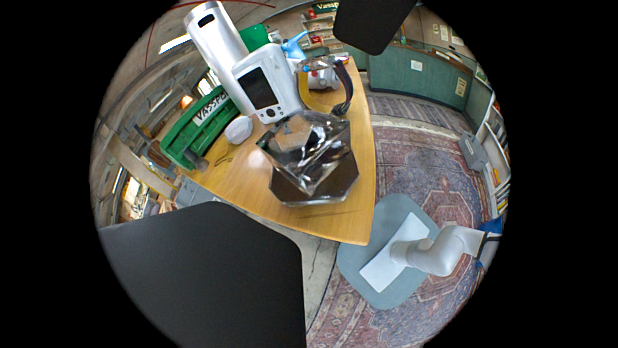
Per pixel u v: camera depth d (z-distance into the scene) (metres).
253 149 0.171
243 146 0.189
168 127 3.882
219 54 0.125
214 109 0.242
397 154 0.839
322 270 0.609
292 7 1.032
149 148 1.221
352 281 0.325
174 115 4.033
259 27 0.152
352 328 0.268
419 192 0.611
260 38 0.184
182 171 0.296
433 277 0.233
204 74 3.516
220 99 0.248
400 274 0.256
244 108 0.254
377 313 0.287
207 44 0.093
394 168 0.792
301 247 0.739
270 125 0.195
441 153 0.628
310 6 0.955
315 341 0.249
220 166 0.185
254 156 0.160
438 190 0.528
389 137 0.957
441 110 0.823
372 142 0.110
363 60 1.969
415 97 1.147
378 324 0.217
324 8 0.950
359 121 0.132
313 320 0.389
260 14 1.231
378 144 0.962
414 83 0.949
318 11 1.088
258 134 0.192
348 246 0.416
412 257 0.172
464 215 0.277
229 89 0.205
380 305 0.207
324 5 0.846
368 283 0.295
